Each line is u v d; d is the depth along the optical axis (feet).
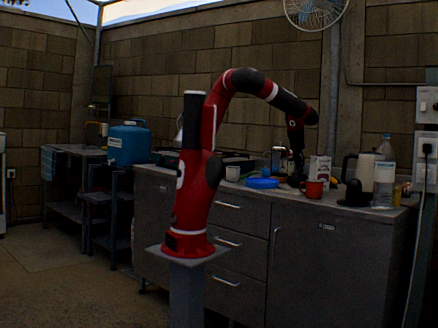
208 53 10.467
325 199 5.705
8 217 11.118
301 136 6.320
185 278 4.476
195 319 4.552
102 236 10.073
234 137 9.735
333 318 5.168
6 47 11.093
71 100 13.110
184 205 4.504
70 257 9.451
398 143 7.289
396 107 7.359
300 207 5.556
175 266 4.563
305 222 5.562
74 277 8.270
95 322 6.437
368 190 5.732
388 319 4.953
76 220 10.215
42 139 12.212
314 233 5.462
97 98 12.545
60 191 12.742
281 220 5.810
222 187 6.467
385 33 7.568
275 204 5.893
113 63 13.291
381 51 7.605
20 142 11.560
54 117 12.572
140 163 9.914
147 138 10.096
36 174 12.020
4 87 11.099
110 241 9.753
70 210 11.154
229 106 9.896
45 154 10.900
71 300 7.125
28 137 11.795
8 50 11.140
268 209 5.964
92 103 12.750
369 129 7.663
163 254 4.414
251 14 9.654
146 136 10.066
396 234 4.895
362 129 7.752
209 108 4.506
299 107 5.649
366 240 4.990
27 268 8.237
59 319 6.267
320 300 5.316
